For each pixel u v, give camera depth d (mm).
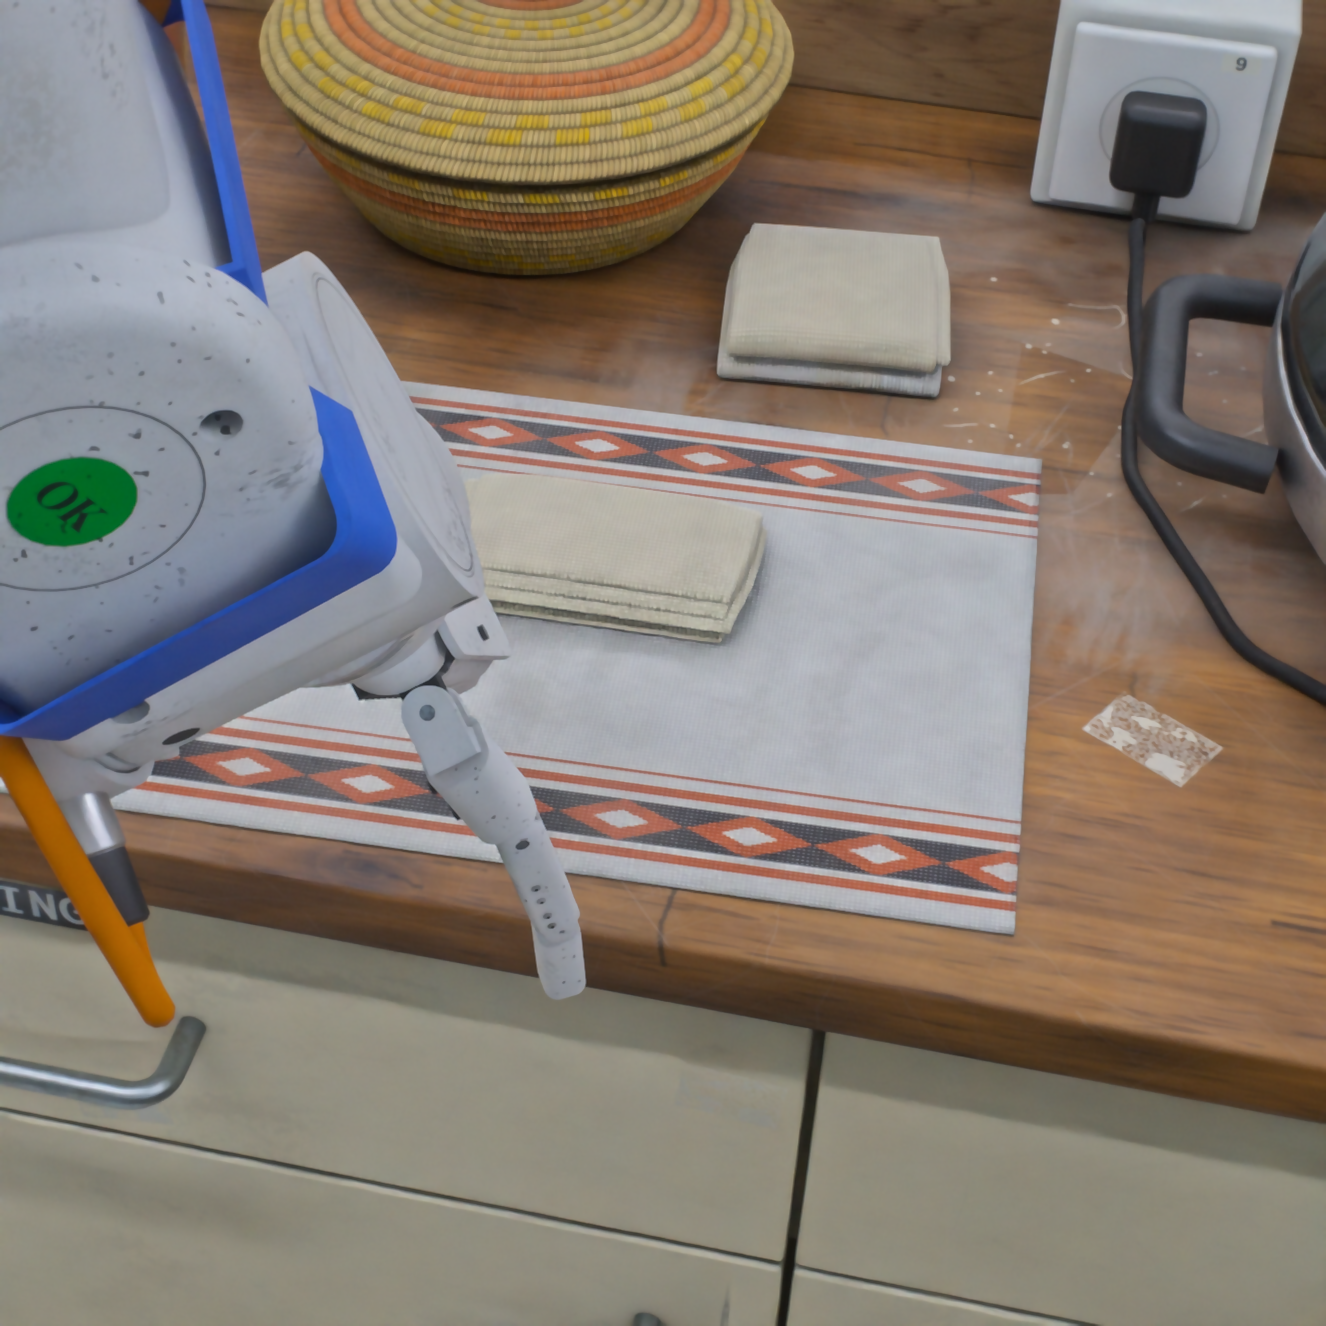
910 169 1098
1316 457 830
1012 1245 832
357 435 423
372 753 800
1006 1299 853
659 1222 866
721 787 795
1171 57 1010
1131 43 1009
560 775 796
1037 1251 832
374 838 771
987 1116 790
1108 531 906
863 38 1167
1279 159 1118
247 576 412
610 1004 792
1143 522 911
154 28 427
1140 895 767
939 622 861
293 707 815
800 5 1163
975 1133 797
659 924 750
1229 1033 726
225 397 377
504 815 598
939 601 870
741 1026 785
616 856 769
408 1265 917
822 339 944
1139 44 1009
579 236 983
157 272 365
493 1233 891
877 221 1063
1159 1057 730
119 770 478
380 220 1008
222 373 373
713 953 742
